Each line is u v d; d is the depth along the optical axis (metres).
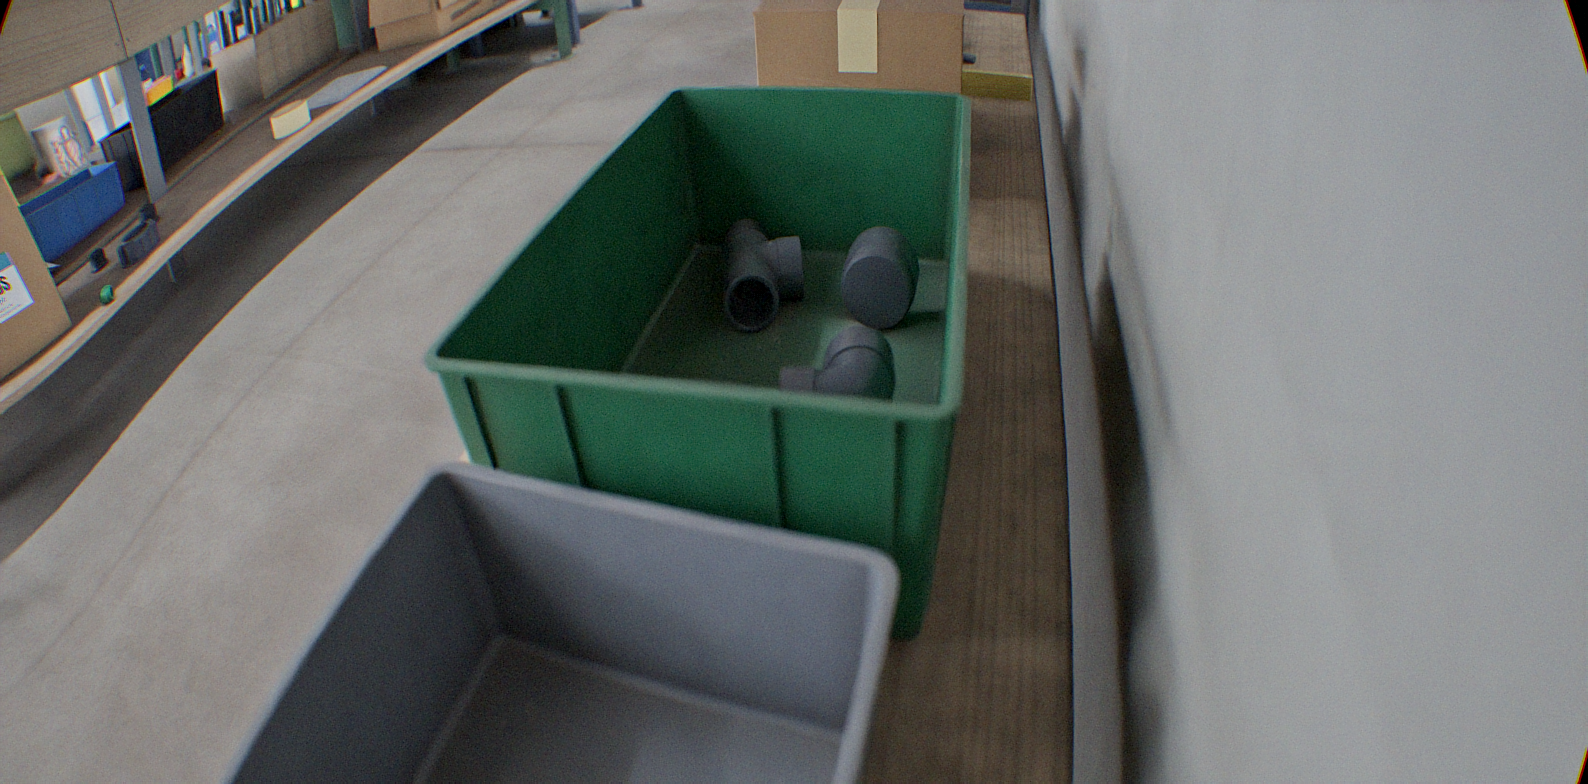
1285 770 0.217
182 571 0.828
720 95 0.780
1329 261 0.223
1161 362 0.479
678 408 0.407
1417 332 0.158
